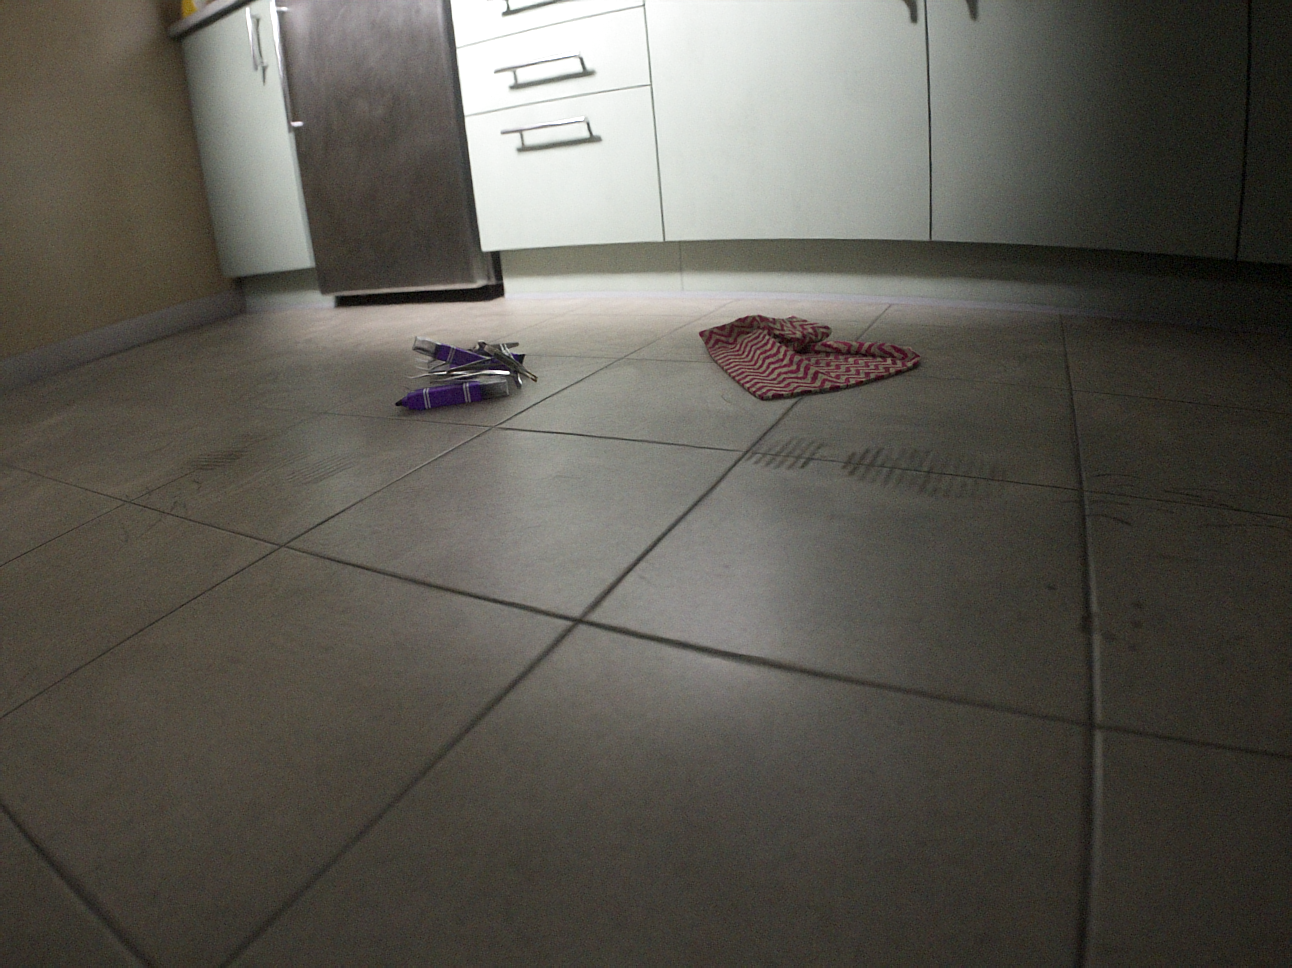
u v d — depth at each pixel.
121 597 0.548
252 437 0.918
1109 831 0.277
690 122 1.298
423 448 0.805
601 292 1.604
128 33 1.684
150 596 0.546
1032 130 1.040
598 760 0.359
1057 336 1.042
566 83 1.372
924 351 1.000
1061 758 0.320
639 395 0.908
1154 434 0.667
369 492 0.704
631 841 0.311
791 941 0.257
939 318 1.188
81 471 0.877
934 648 0.412
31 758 0.368
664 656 0.433
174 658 0.463
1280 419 0.677
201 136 1.920
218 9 1.663
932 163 1.137
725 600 0.481
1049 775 0.312
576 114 1.391
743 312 1.326
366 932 0.272
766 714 0.378
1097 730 0.332
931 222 1.261
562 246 1.604
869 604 0.460
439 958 0.260
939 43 1.049
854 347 0.979
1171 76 0.904
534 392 0.963
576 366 1.066
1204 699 0.336
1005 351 0.977
